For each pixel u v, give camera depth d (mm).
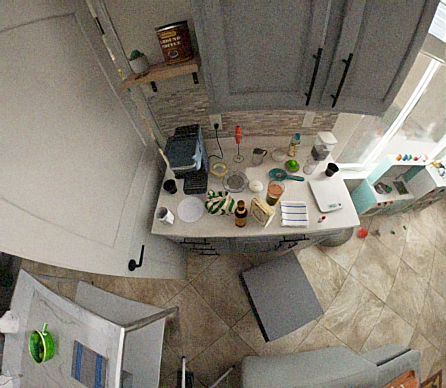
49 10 196
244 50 346
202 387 803
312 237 885
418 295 773
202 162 880
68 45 321
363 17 198
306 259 1367
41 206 300
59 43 285
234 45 336
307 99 421
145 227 861
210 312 1229
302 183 860
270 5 237
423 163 806
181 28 404
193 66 480
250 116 872
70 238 379
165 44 441
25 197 255
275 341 989
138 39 508
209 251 1336
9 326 394
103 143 574
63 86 348
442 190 807
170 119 907
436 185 724
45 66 266
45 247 288
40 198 299
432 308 612
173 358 986
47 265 1617
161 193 964
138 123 841
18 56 177
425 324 563
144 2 377
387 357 467
